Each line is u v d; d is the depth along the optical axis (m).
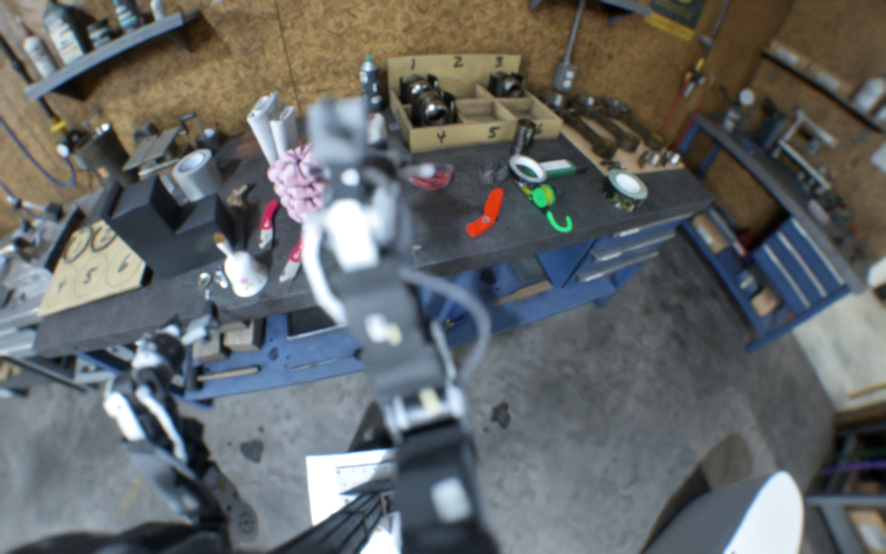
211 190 0.690
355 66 0.878
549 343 1.410
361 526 0.362
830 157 0.888
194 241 0.502
